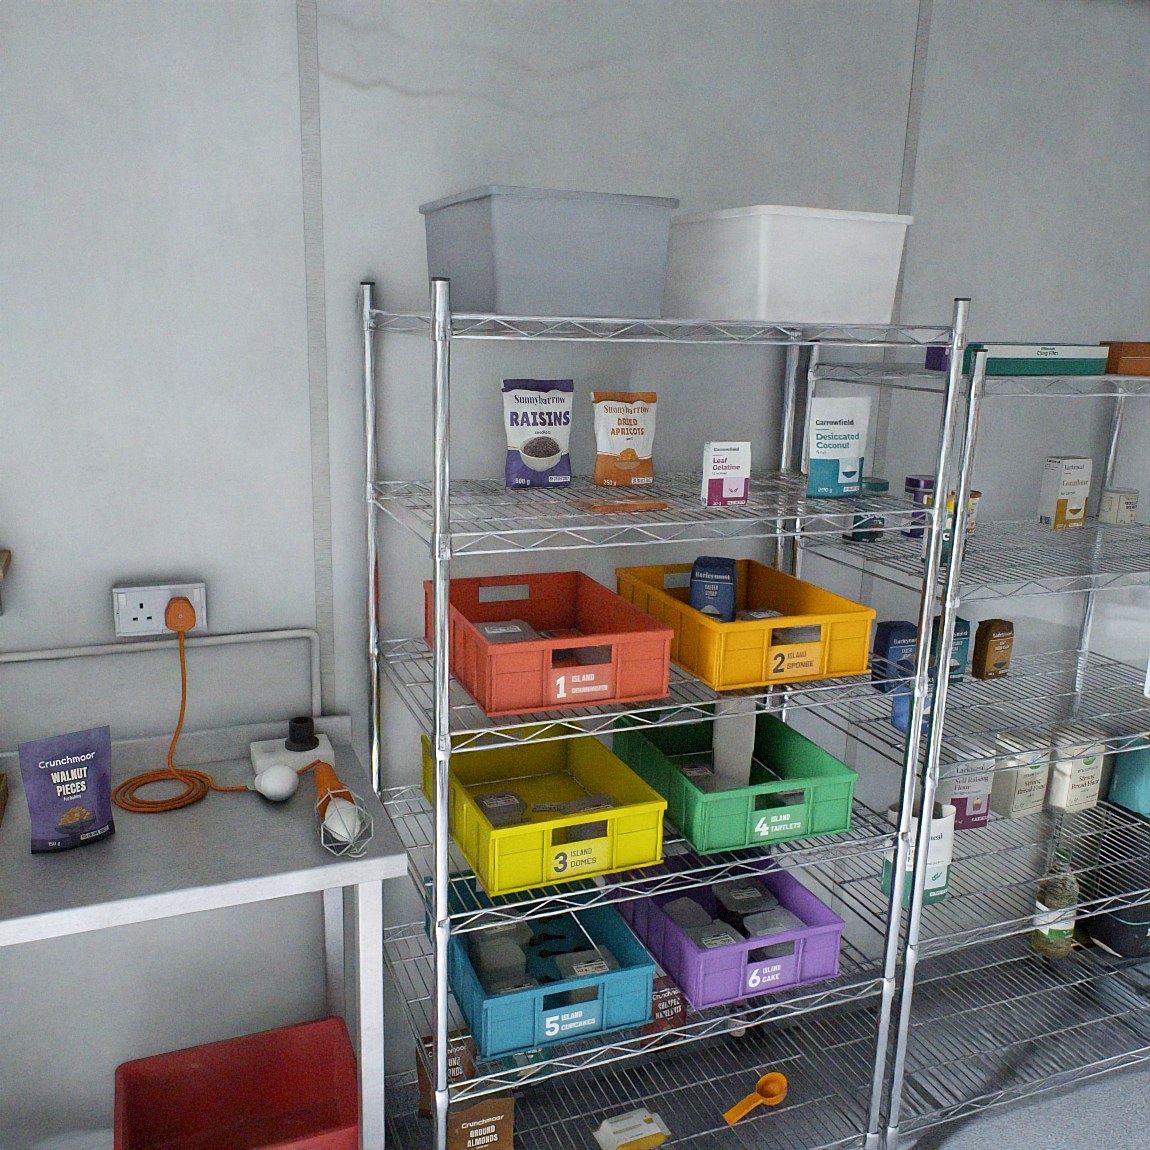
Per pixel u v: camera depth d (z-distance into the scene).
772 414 2.238
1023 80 2.281
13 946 1.902
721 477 1.758
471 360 1.969
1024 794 2.546
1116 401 2.551
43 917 1.444
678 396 2.146
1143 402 2.625
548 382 1.894
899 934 2.065
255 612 1.926
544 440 1.877
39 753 1.573
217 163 1.737
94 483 1.777
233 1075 1.996
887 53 2.146
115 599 1.799
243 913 2.050
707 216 1.743
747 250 1.670
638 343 2.087
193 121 1.711
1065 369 1.954
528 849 1.699
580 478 2.039
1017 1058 2.574
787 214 1.623
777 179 2.119
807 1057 2.550
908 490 2.254
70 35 1.624
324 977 2.058
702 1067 2.504
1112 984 2.754
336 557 1.959
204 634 1.901
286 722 1.961
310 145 1.781
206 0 1.680
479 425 2.003
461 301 1.652
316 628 1.975
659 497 1.879
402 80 1.814
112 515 1.799
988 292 2.375
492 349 1.979
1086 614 2.670
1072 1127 2.363
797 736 2.083
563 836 1.887
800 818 1.897
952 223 2.297
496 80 1.872
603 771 1.991
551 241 1.511
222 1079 1.989
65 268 1.691
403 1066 2.264
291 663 1.973
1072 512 2.418
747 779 2.074
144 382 1.771
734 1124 2.122
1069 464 2.379
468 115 1.868
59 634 1.811
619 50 1.942
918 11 2.151
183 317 1.770
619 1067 2.480
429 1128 2.296
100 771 1.624
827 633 1.823
